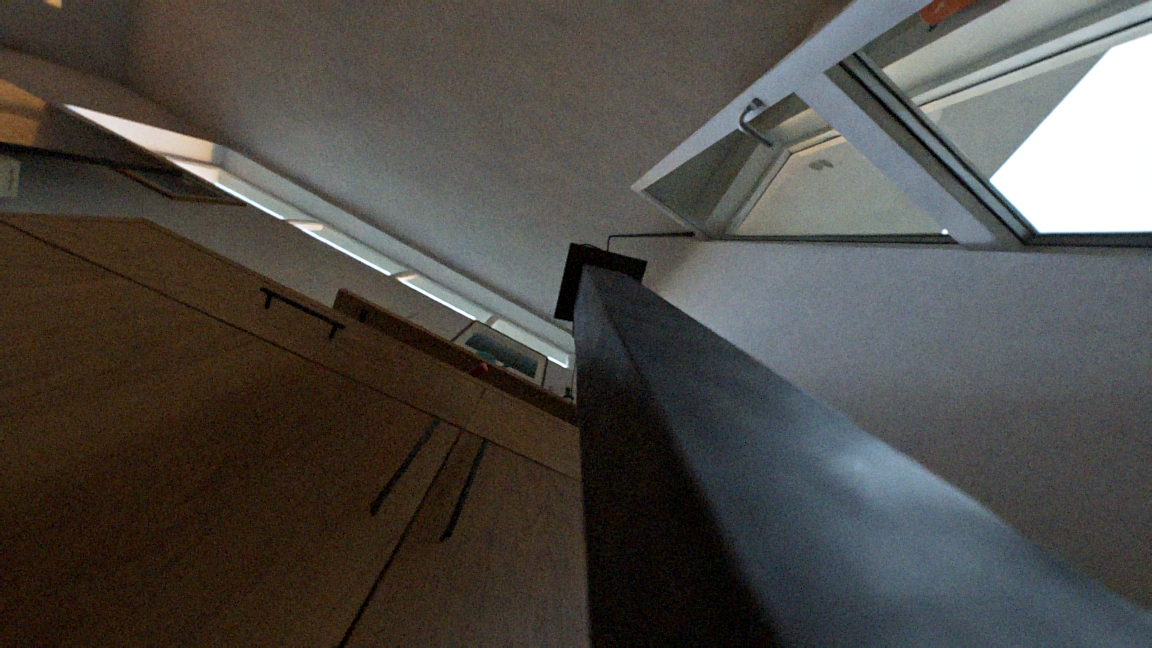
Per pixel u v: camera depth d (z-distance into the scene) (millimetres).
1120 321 476
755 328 1201
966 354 616
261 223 1600
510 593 347
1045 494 459
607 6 2224
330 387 459
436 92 2370
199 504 276
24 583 200
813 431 102
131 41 2234
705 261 1906
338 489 346
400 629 275
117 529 239
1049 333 534
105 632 200
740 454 78
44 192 1012
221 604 235
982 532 70
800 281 1114
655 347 153
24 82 1564
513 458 532
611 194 2629
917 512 72
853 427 113
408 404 514
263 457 334
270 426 366
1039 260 590
